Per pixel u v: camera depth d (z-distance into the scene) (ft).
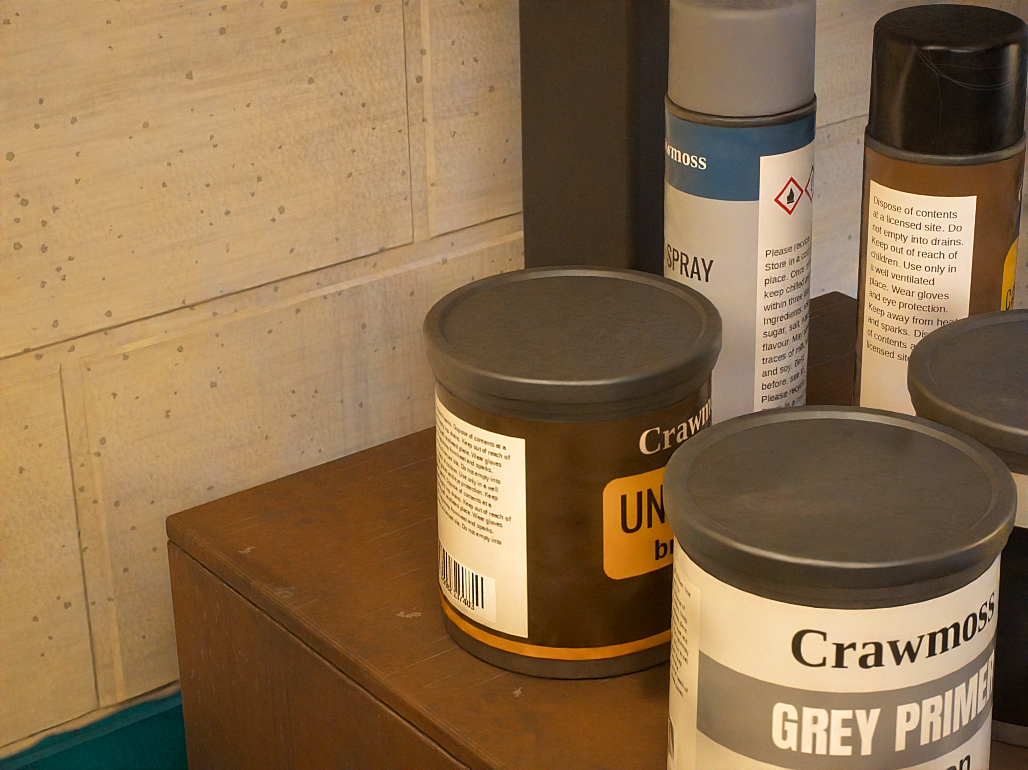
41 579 3.996
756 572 2.301
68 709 4.125
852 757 2.370
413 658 2.916
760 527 2.349
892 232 3.038
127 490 4.044
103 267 3.865
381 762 2.934
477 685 2.854
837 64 4.790
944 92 2.931
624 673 2.863
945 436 2.524
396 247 4.240
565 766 2.688
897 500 2.397
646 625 2.846
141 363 3.976
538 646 2.842
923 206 2.997
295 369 4.184
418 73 4.147
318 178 4.075
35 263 3.784
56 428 3.913
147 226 3.892
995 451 2.562
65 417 3.922
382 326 4.275
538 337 2.810
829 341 3.808
